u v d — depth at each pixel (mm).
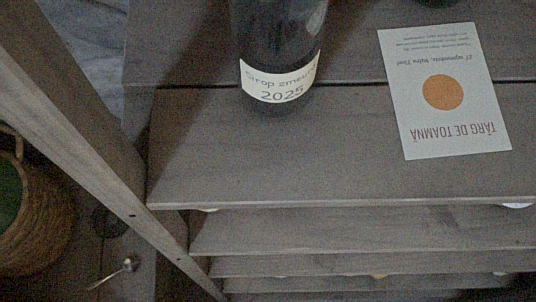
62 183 1317
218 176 464
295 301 1750
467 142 477
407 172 467
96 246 1258
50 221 1121
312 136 479
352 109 490
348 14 530
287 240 724
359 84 508
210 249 719
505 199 460
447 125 483
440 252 997
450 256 995
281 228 731
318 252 725
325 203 461
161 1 535
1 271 1127
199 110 489
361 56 512
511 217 738
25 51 230
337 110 489
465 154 473
